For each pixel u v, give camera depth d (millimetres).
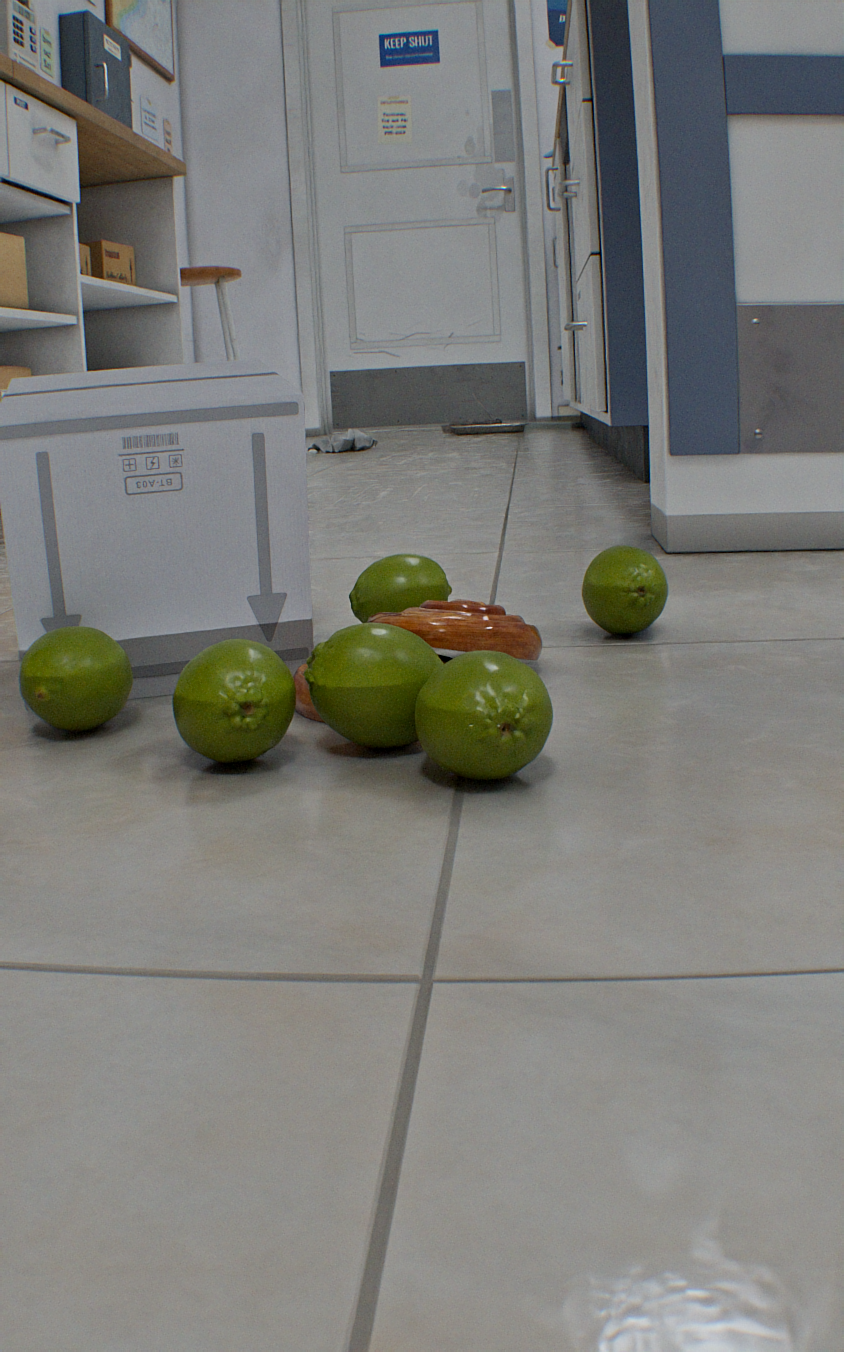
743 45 1017
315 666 550
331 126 4691
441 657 682
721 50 1014
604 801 484
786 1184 236
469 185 4693
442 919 386
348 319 4885
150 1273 221
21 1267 221
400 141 4677
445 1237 230
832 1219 223
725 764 520
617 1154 254
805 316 1071
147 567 669
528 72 4438
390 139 4679
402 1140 267
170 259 3230
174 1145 266
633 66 1151
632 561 760
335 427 5001
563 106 2580
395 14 4544
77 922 392
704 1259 216
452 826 469
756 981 327
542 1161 254
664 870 411
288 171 4655
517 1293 212
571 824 462
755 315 1077
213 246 4764
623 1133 262
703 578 1000
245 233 4737
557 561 1133
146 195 3192
